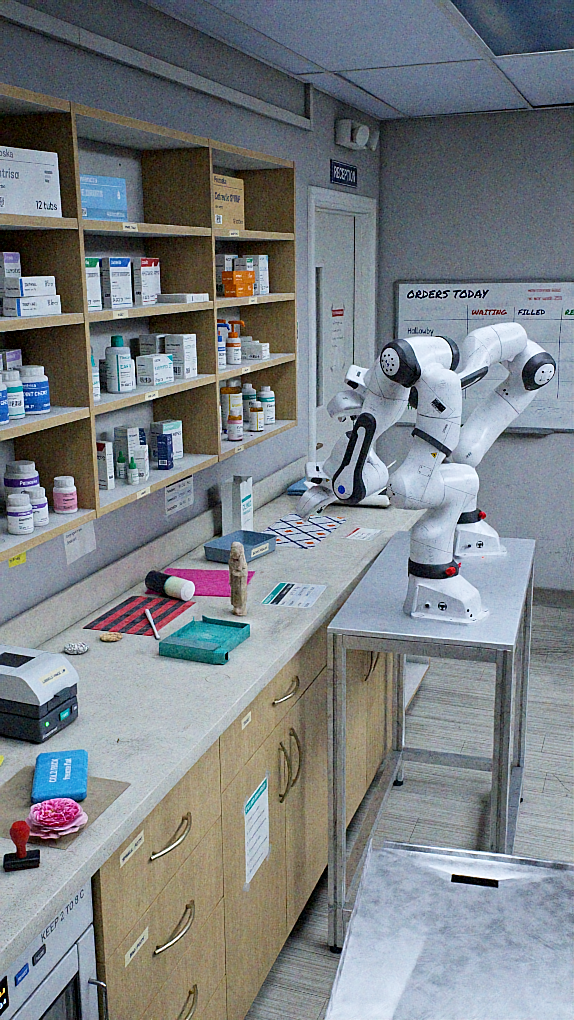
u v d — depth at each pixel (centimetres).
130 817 174.3
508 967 136.9
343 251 503.6
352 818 342.4
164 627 263.1
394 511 382.3
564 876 156.6
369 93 447.9
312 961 273.5
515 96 463.0
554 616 533.2
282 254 351.2
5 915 148.0
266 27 316.4
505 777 249.7
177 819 196.1
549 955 139.2
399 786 362.8
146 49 286.5
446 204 520.1
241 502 343.2
